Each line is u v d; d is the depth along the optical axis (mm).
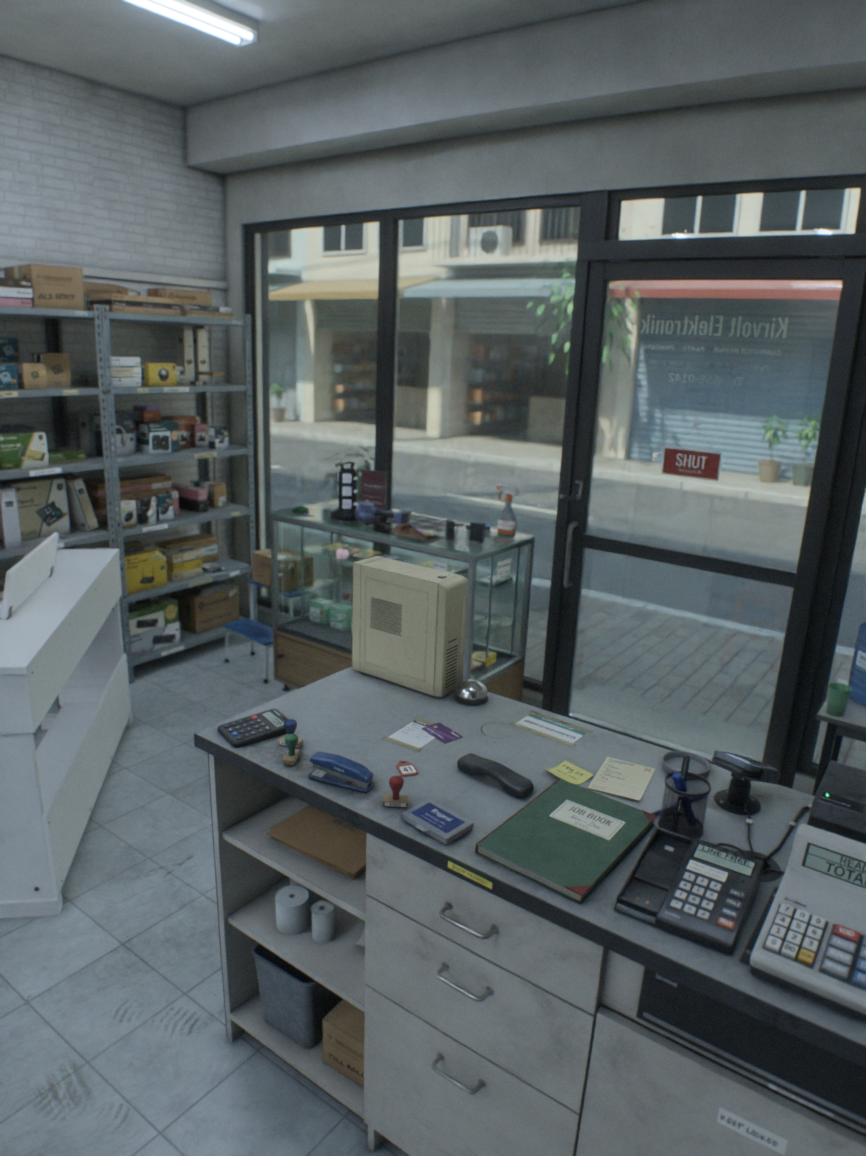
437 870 1356
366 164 3813
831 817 1273
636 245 3031
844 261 2639
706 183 2930
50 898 2367
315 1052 1834
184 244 4294
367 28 3014
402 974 1472
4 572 3842
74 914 2382
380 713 1841
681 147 2939
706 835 1407
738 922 1141
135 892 2500
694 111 2882
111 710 3212
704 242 2879
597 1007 1223
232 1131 1723
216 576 4399
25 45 3214
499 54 3015
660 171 3005
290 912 1791
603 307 3200
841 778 1352
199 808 2988
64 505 3727
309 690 1948
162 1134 1703
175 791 3094
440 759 1642
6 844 2291
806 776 3165
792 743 3171
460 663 1961
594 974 1200
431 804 1447
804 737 3157
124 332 4113
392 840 1396
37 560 2735
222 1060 1907
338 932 1823
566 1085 1283
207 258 4434
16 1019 1981
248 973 1961
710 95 2742
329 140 3611
